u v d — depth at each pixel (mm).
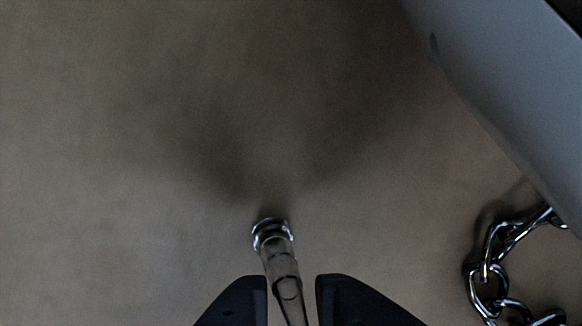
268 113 132
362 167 141
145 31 122
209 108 130
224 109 130
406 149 141
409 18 93
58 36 119
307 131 135
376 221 146
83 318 142
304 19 126
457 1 75
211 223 139
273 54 128
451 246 152
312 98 133
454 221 150
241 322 105
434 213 148
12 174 128
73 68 122
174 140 131
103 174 131
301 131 135
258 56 127
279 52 128
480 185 148
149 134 129
